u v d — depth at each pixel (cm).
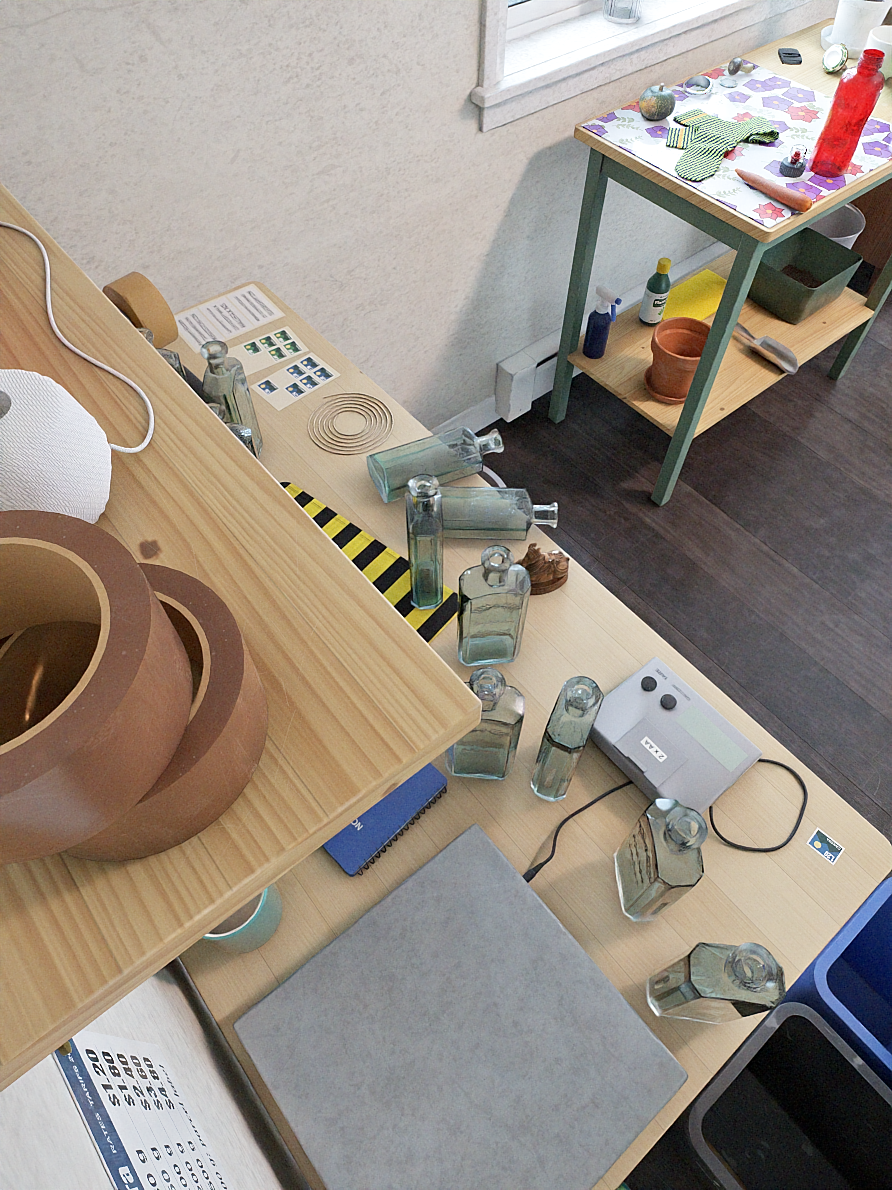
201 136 116.8
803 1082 118.9
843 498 206.6
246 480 39.3
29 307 46.9
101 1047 43.5
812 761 164.6
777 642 181.1
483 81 141.8
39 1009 25.9
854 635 182.4
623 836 79.4
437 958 68.5
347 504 104.0
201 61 109.9
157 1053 52.5
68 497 33.8
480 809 80.8
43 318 46.4
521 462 212.5
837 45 166.9
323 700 32.4
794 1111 126.5
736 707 87.7
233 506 38.3
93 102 104.6
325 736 31.5
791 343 203.7
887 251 240.6
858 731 168.6
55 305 47.1
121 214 116.7
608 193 188.5
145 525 37.5
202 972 71.8
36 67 97.9
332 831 30.7
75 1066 38.5
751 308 212.0
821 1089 115.4
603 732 82.5
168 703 24.7
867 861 78.2
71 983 26.3
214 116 116.1
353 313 160.4
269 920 69.9
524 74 146.1
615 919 74.8
